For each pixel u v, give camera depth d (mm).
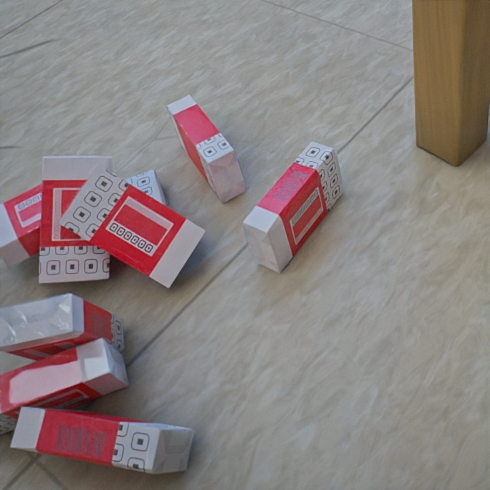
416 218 377
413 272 353
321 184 374
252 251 375
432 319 332
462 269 350
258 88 476
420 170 402
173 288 364
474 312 332
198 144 394
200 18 548
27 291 375
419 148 415
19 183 437
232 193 402
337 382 315
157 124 462
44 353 311
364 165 411
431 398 304
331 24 520
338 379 316
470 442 289
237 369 326
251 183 412
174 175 425
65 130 469
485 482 277
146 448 271
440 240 365
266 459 294
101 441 275
